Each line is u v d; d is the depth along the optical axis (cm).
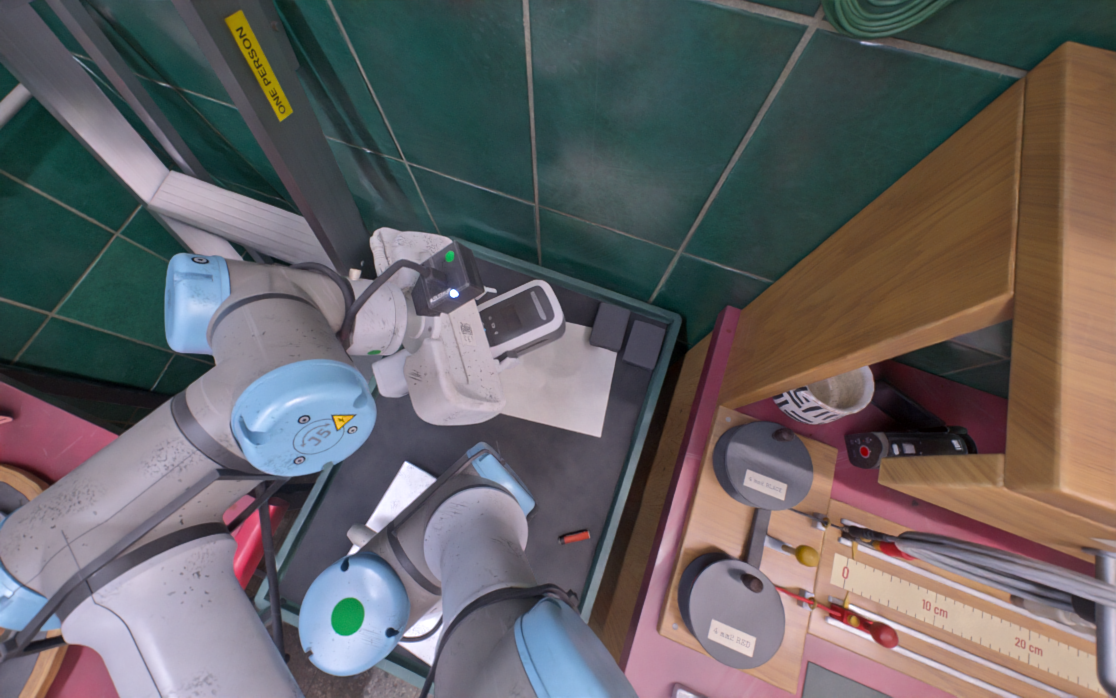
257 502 23.2
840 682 43.5
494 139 44.3
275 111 39.2
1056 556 47.1
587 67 32.5
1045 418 15.6
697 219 44.1
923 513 48.7
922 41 23.4
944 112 26.2
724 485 47.7
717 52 27.9
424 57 37.7
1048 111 20.3
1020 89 22.6
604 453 57.6
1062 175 18.5
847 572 45.4
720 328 56.2
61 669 49.0
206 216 61.6
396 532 36.3
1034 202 19.3
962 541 20.8
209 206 61.9
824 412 45.6
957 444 45.5
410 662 50.3
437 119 44.7
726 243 45.6
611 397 60.0
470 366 35.9
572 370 61.3
